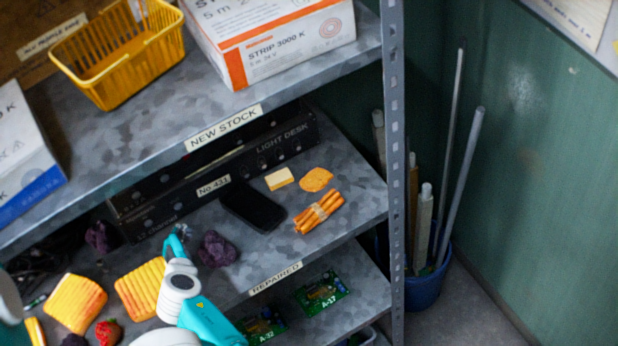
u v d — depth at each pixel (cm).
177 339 55.7
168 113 78.2
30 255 109.3
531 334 195.4
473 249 202.2
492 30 128.9
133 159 74.8
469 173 176.5
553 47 114.5
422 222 168.4
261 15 75.7
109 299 111.5
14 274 107.6
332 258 159.8
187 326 84.6
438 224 187.6
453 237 211.6
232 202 118.3
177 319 88.1
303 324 151.5
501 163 157.8
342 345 183.9
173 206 114.7
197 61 82.9
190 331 57.7
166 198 112.0
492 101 145.4
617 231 128.7
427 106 167.3
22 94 72.9
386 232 196.5
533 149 141.3
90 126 78.4
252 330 150.3
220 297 110.4
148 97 80.1
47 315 110.6
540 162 141.6
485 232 187.7
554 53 115.3
